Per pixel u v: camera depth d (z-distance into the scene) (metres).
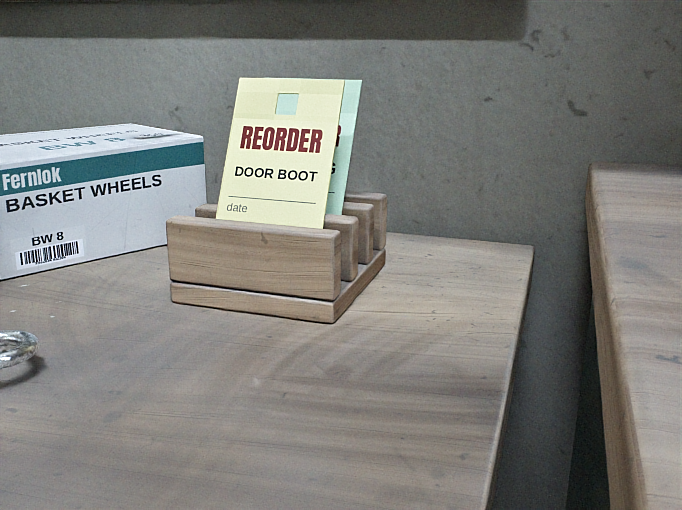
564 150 0.448
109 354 0.292
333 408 0.250
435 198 0.485
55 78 0.557
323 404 0.253
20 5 0.548
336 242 0.314
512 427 0.516
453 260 0.424
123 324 0.323
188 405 0.251
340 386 0.266
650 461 0.118
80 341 0.304
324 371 0.278
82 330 0.316
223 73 0.509
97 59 0.539
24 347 0.263
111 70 0.538
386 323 0.327
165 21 0.512
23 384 0.265
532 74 0.441
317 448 0.225
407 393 0.261
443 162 0.476
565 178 0.453
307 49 0.483
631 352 0.160
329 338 0.309
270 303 0.331
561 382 0.494
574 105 0.438
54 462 0.216
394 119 0.478
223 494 0.201
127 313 0.336
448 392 0.262
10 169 0.371
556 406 0.500
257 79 0.363
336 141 0.375
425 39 0.456
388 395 0.259
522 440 0.517
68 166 0.393
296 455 0.221
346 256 0.343
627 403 0.140
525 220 0.469
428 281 0.386
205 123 0.525
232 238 0.327
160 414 0.245
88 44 0.538
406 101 0.472
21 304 0.347
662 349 0.161
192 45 0.510
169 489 0.204
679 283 0.206
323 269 0.316
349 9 0.466
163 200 0.441
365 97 0.480
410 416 0.245
